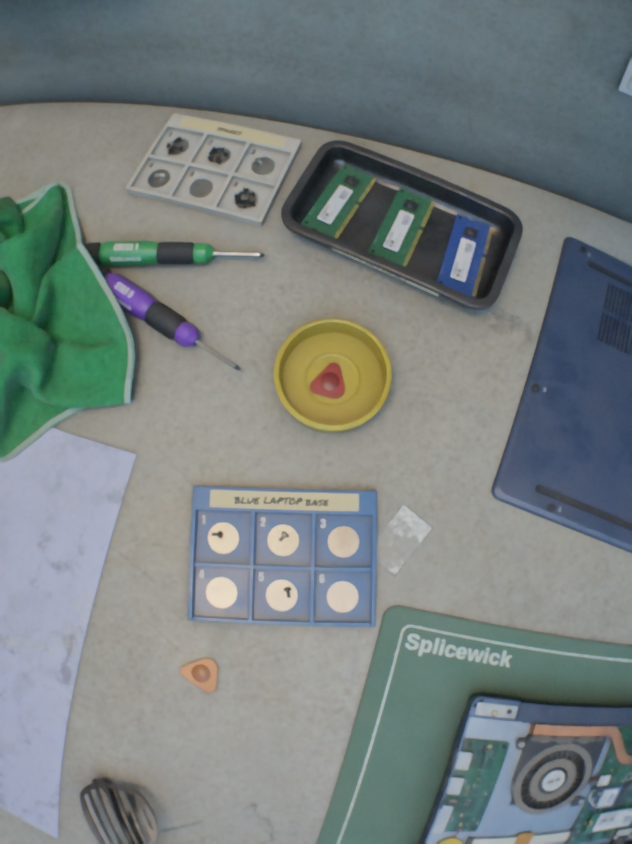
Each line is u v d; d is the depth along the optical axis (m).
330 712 0.377
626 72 0.320
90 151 0.483
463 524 0.410
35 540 0.399
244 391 0.430
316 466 0.418
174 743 0.368
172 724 0.372
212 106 0.504
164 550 0.402
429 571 0.402
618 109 0.367
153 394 0.428
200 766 0.364
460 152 0.487
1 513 0.402
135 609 0.391
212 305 0.446
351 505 0.404
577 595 0.398
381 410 0.428
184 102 0.504
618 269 0.459
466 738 0.361
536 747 0.354
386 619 0.391
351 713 0.377
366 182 0.468
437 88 0.420
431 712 0.376
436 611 0.395
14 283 0.409
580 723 0.356
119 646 0.384
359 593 0.395
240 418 0.425
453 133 0.466
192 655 0.385
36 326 0.407
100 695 0.374
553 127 0.418
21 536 0.399
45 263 0.430
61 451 0.415
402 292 0.451
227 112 0.509
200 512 0.406
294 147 0.475
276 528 0.405
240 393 0.429
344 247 0.435
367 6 0.352
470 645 0.387
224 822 0.353
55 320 0.438
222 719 0.374
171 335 0.426
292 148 0.474
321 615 0.391
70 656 0.379
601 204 0.486
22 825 0.334
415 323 0.445
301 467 0.418
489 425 0.427
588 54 0.326
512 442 0.421
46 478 0.410
